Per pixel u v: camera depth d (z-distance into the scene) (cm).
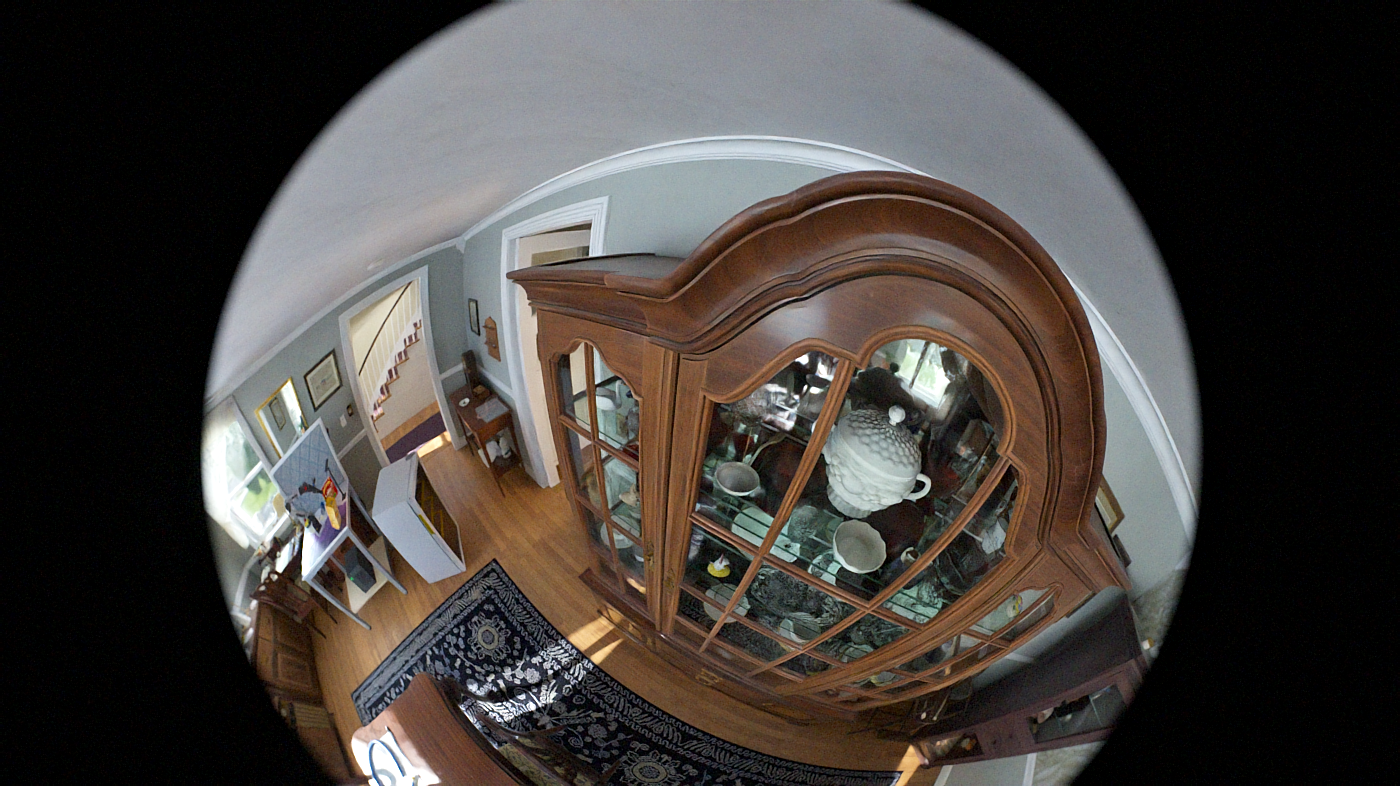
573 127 24.8
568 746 82.2
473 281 156.4
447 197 34.6
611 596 119.1
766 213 17.0
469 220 88.4
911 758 55.6
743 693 104.7
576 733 92.7
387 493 98.6
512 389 179.0
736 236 19.8
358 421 112.3
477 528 190.6
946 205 8.6
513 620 143.7
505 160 30.2
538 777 37.9
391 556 131.0
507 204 85.3
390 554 131.7
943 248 12.4
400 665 61.1
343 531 56.0
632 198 67.5
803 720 99.8
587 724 100.6
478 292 157.3
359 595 66.0
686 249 71.0
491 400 199.6
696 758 91.9
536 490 234.7
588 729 97.7
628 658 144.9
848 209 14.5
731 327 28.4
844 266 19.2
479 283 150.7
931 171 18.3
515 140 20.8
